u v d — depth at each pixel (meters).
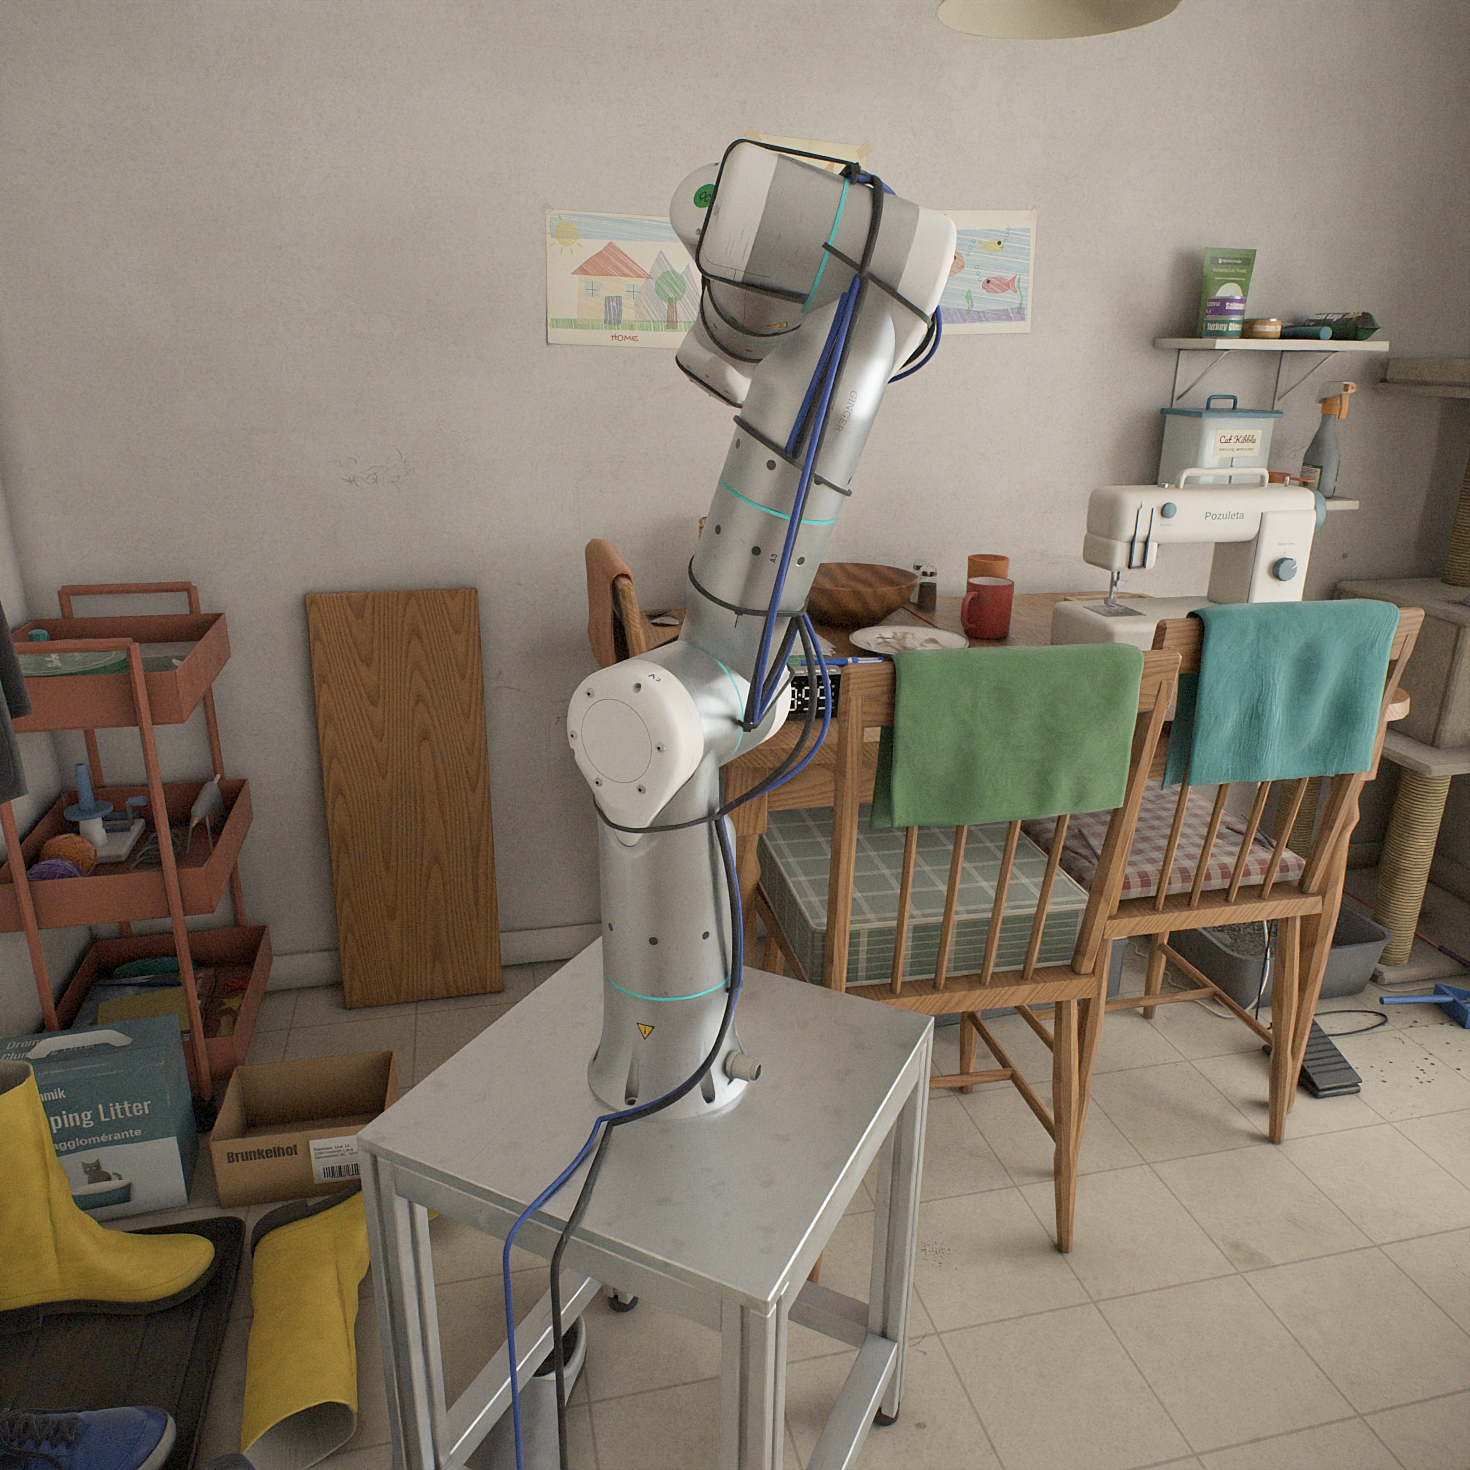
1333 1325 1.506
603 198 1.930
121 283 1.804
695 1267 0.872
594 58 1.859
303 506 1.974
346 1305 1.437
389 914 2.155
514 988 2.260
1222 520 1.732
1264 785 1.589
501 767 2.213
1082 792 1.295
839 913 1.349
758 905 1.685
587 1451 1.321
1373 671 1.503
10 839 1.616
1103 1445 1.337
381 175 1.841
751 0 1.886
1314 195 2.230
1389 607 1.482
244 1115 1.881
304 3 1.742
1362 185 2.247
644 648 1.632
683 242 1.247
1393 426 2.442
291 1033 2.104
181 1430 1.335
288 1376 1.313
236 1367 1.422
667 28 1.870
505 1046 1.140
